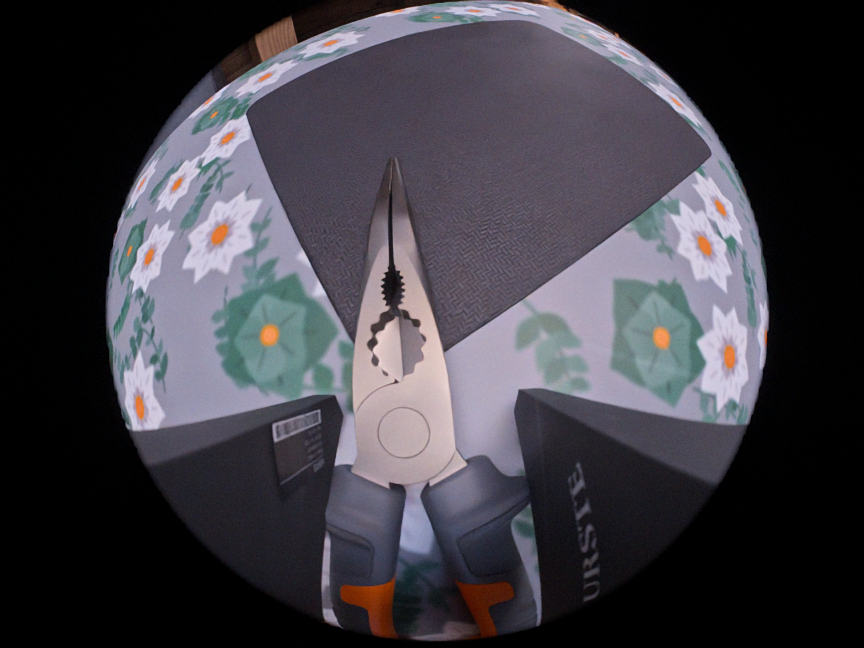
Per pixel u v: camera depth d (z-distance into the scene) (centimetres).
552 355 10.4
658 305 10.8
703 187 12.8
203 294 12.0
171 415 10.2
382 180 11.7
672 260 11.4
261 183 13.8
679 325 10.4
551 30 19.5
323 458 7.5
